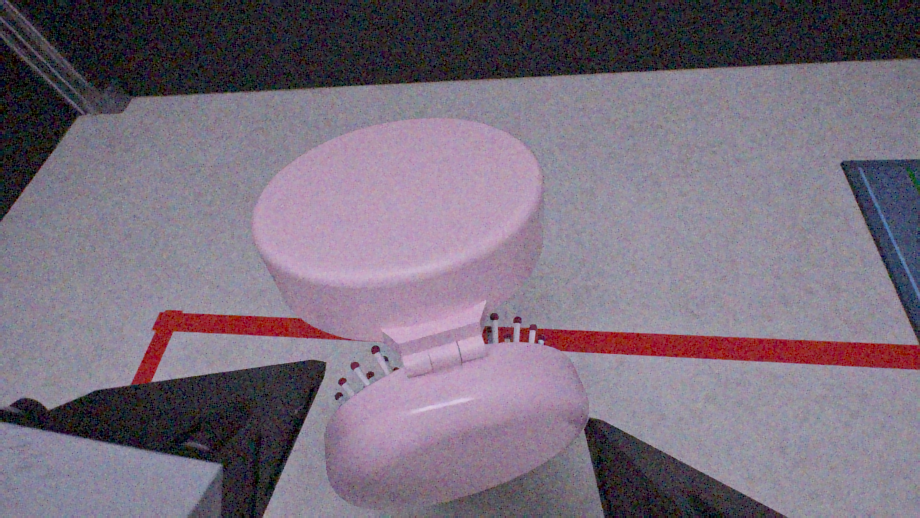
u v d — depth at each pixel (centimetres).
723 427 26.7
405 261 9.0
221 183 43.1
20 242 42.6
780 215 33.4
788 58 40.7
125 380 33.5
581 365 29.6
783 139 36.9
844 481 24.5
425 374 10.2
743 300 30.5
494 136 12.6
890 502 23.8
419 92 46.1
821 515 23.9
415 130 13.4
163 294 37.2
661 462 11.0
